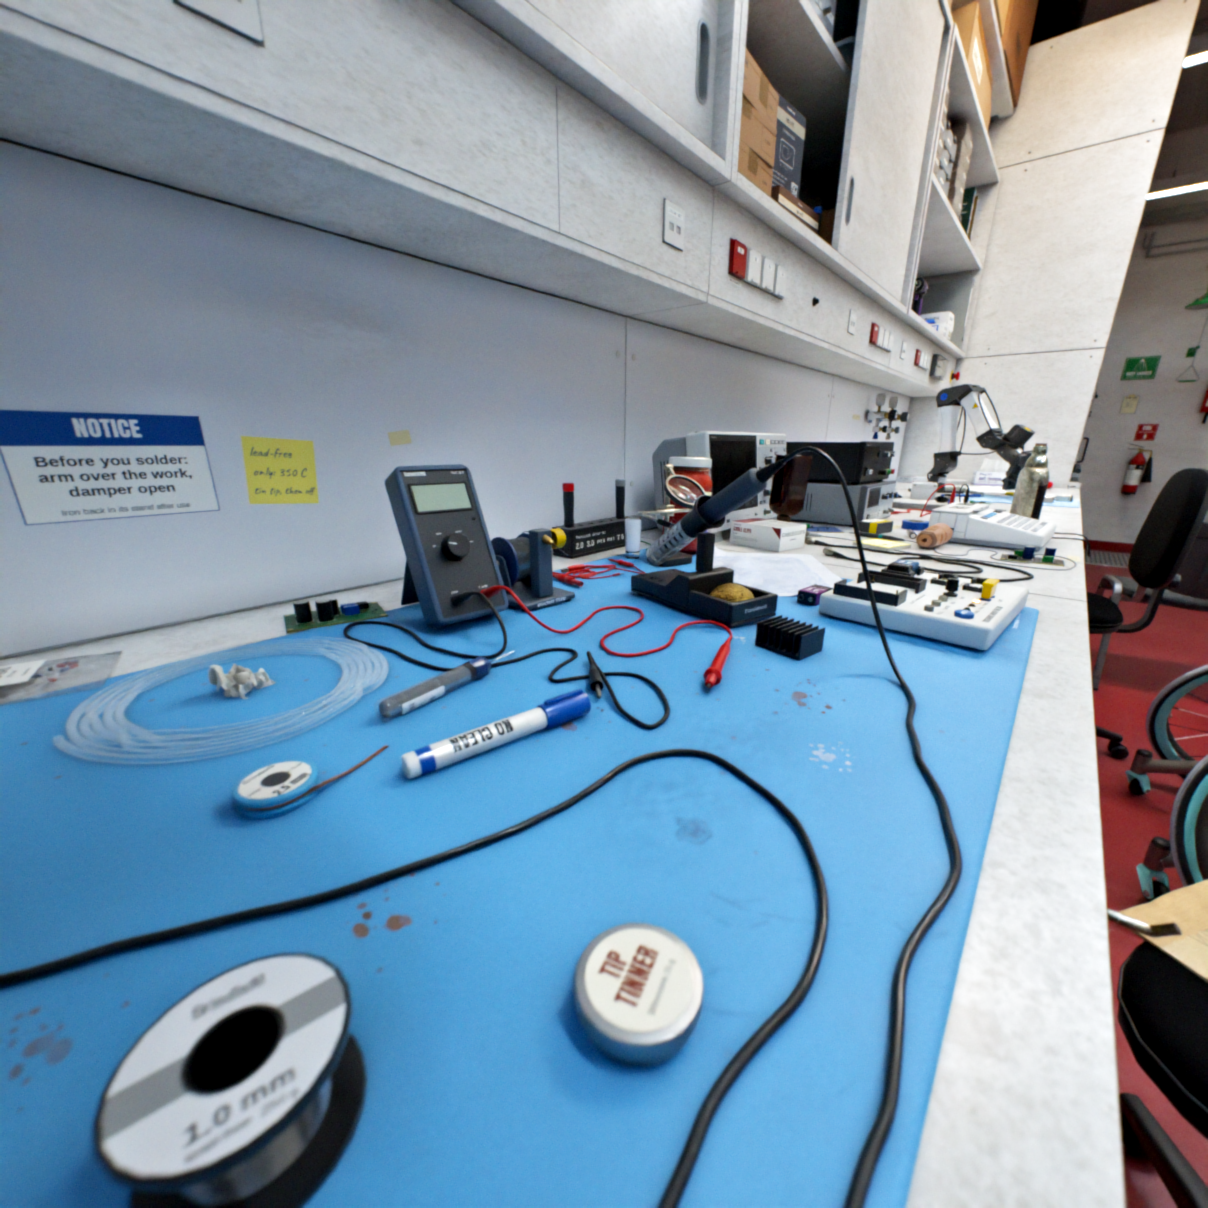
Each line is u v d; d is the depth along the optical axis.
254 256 0.574
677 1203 0.141
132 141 0.435
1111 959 1.185
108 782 0.316
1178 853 1.208
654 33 0.702
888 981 0.203
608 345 1.013
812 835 0.278
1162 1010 0.519
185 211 0.525
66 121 0.408
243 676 0.430
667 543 0.673
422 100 0.504
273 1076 0.141
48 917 0.227
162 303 0.526
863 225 1.324
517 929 0.223
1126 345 5.280
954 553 1.003
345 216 0.579
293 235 0.597
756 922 0.227
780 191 1.092
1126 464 5.484
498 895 0.240
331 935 0.220
